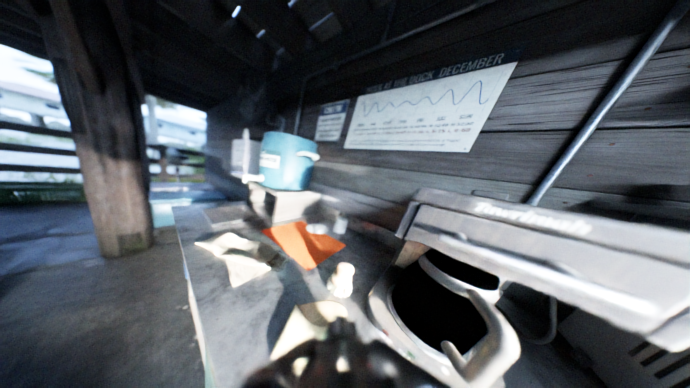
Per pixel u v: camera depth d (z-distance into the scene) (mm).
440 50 461
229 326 224
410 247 377
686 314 97
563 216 126
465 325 191
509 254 145
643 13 271
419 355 207
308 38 871
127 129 931
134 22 815
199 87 1592
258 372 82
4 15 998
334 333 117
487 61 396
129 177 999
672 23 247
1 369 527
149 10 840
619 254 108
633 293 106
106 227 1009
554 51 333
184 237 425
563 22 323
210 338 206
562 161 324
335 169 767
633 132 284
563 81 328
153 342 664
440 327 204
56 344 609
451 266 283
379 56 583
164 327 725
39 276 866
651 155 275
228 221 539
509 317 325
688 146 256
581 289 97
